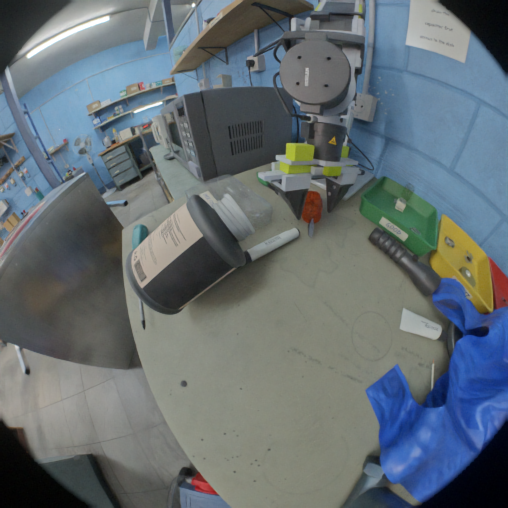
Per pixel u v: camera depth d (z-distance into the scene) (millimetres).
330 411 97
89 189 461
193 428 91
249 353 146
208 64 636
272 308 177
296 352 143
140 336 154
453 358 71
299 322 164
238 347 150
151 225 291
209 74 699
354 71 82
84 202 449
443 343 104
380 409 77
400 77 158
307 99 95
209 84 772
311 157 174
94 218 516
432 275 139
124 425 410
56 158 1378
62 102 863
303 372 128
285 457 70
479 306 91
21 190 477
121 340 665
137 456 286
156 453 337
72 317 391
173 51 785
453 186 194
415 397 77
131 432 391
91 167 2060
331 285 189
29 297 207
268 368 135
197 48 406
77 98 1039
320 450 70
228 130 346
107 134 1917
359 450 59
